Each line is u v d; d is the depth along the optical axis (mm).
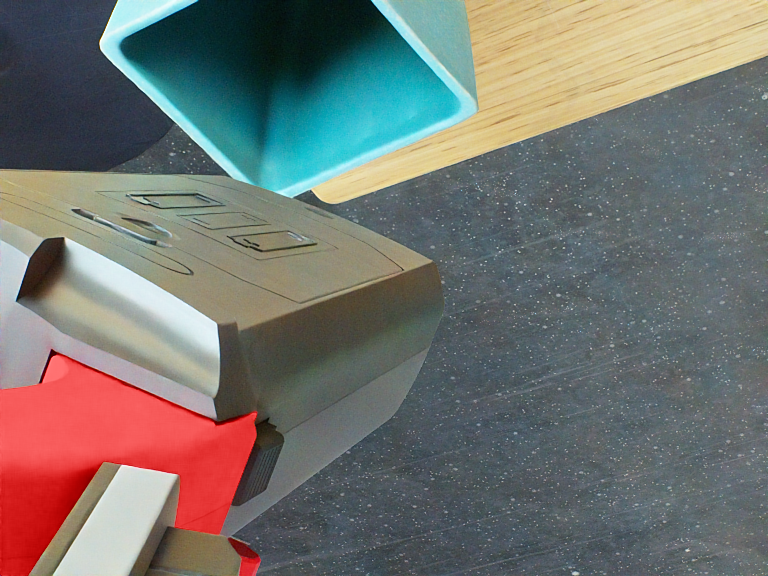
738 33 684
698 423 2102
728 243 1873
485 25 688
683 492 2206
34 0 1645
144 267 210
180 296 204
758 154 1776
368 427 327
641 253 1891
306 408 251
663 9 677
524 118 723
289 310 240
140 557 145
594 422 2111
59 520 163
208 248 256
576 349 2014
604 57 696
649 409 2087
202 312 201
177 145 1810
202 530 195
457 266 1922
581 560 2330
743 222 1848
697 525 2257
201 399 193
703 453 2145
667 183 1812
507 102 717
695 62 696
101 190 274
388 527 2297
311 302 253
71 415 176
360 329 278
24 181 257
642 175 1806
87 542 144
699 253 1887
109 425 177
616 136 1768
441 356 2036
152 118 1763
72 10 1654
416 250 1906
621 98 712
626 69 700
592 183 1818
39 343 198
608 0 676
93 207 253
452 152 739
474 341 2013
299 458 264
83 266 206
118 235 238
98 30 1673
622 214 1849
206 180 339
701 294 1934
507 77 707
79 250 206
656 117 1746
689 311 1956
